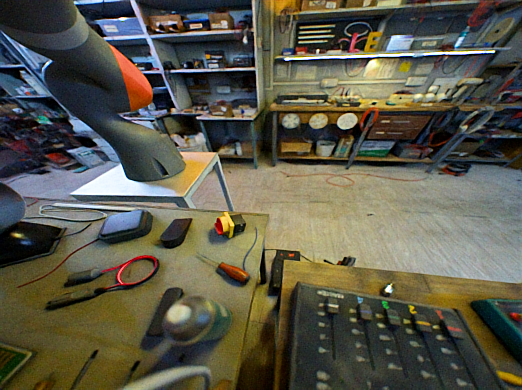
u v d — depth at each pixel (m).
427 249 1.202
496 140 2.239
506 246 1.208
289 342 0.269
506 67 1.673
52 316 0.309
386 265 1.111
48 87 0.428
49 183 2.073
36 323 0.301
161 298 0.330
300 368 0.219
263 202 1.678
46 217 0.530
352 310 0.270
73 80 0.417
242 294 0.333
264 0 1.526
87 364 0.246
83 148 2.377
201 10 1.619
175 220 0.498
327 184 1.919
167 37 1.575
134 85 0.465
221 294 0.334
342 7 1.504
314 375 0.213
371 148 2.067
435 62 1.713
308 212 1.545
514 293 0.324
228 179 2.057
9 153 2.942
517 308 0.272
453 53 1.595
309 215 1.512
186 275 0.367
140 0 1.402
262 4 1.546
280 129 2.480
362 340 0.240
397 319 0.250
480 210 1.517
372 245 1.240
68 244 0.442
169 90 1.906
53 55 0.323
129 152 0.585
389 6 1.337
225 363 0.254
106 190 0.615
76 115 0.484
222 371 0.247
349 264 0.872
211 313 0.206
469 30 1.514
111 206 0.567
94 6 1.497
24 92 2.221
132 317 0.305
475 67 1.707
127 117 1.951
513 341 0.252
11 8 0.242
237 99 2.121
